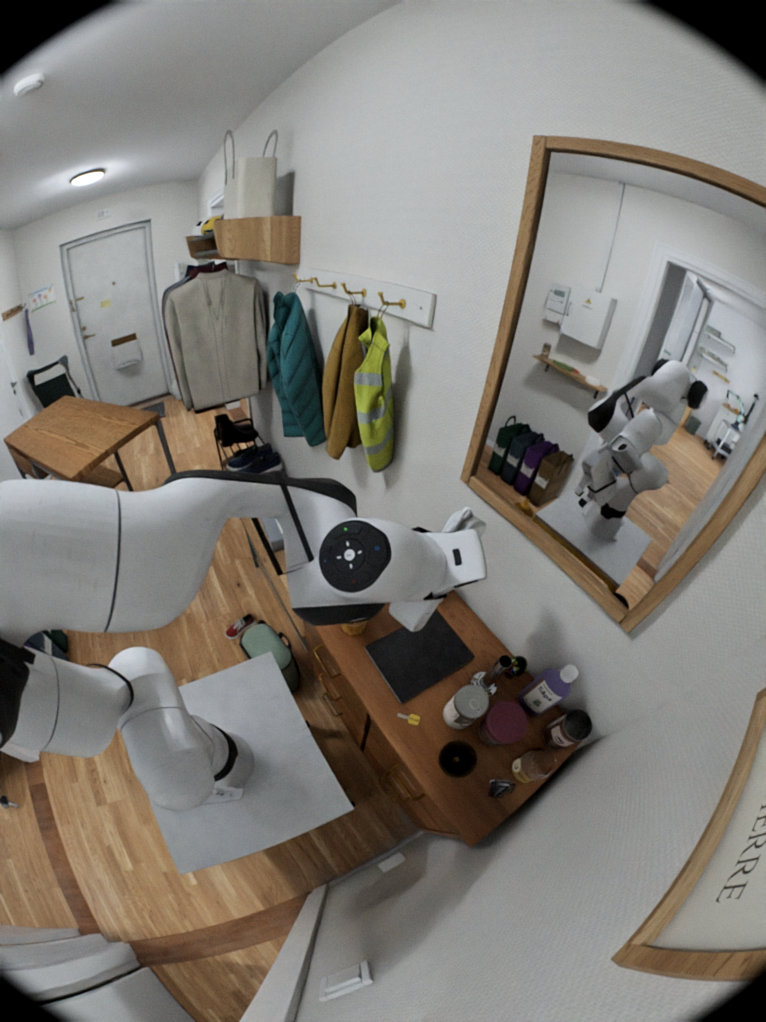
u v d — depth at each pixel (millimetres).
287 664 1292
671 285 289
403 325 799
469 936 231
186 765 328
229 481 310
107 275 2319
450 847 680
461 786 620
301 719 717
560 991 70
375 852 1019
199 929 631
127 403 3384
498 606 879
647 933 75
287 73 546
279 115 756
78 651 1426
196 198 2227
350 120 555
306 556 390
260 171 777
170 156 1261
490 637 897
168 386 3557
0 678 117
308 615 384
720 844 107
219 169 1504
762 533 297
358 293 837
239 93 648
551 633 740
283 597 1348
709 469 346
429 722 727
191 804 311
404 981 172
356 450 1253
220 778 504
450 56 255
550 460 592
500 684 801
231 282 1290
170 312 1228
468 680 807
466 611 953
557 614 708
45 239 1530
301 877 909
